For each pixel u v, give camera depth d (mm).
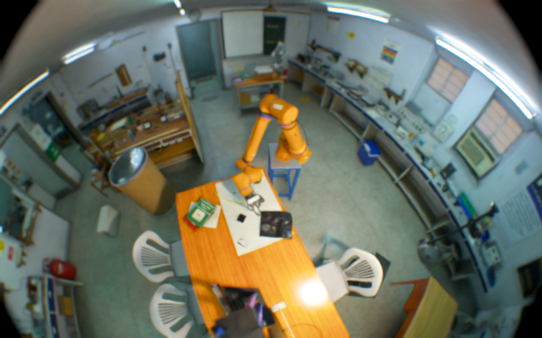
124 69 2399
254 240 1227
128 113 3231
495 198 899
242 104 3326
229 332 431
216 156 2718
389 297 1459
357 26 2158
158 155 2190
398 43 1656
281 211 1364
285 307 941
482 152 1068
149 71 2810
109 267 1492
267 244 1212
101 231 1549
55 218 1322
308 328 843
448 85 1388
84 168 2503
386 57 2031
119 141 1831
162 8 1168
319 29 3085
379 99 2620
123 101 2603
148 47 2344
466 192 1421
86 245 1578
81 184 2241
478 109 925
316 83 4127
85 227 1747
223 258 1133
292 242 1226
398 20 987
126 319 1139
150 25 1959
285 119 909
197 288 983
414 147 2070
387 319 1285
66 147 3029
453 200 1486
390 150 2851
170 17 2036
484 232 1017
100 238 1706
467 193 1404
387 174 2634
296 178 1831
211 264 1099
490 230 965
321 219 2131
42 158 1199
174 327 1237
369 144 2596
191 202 1384
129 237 1807
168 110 2181
